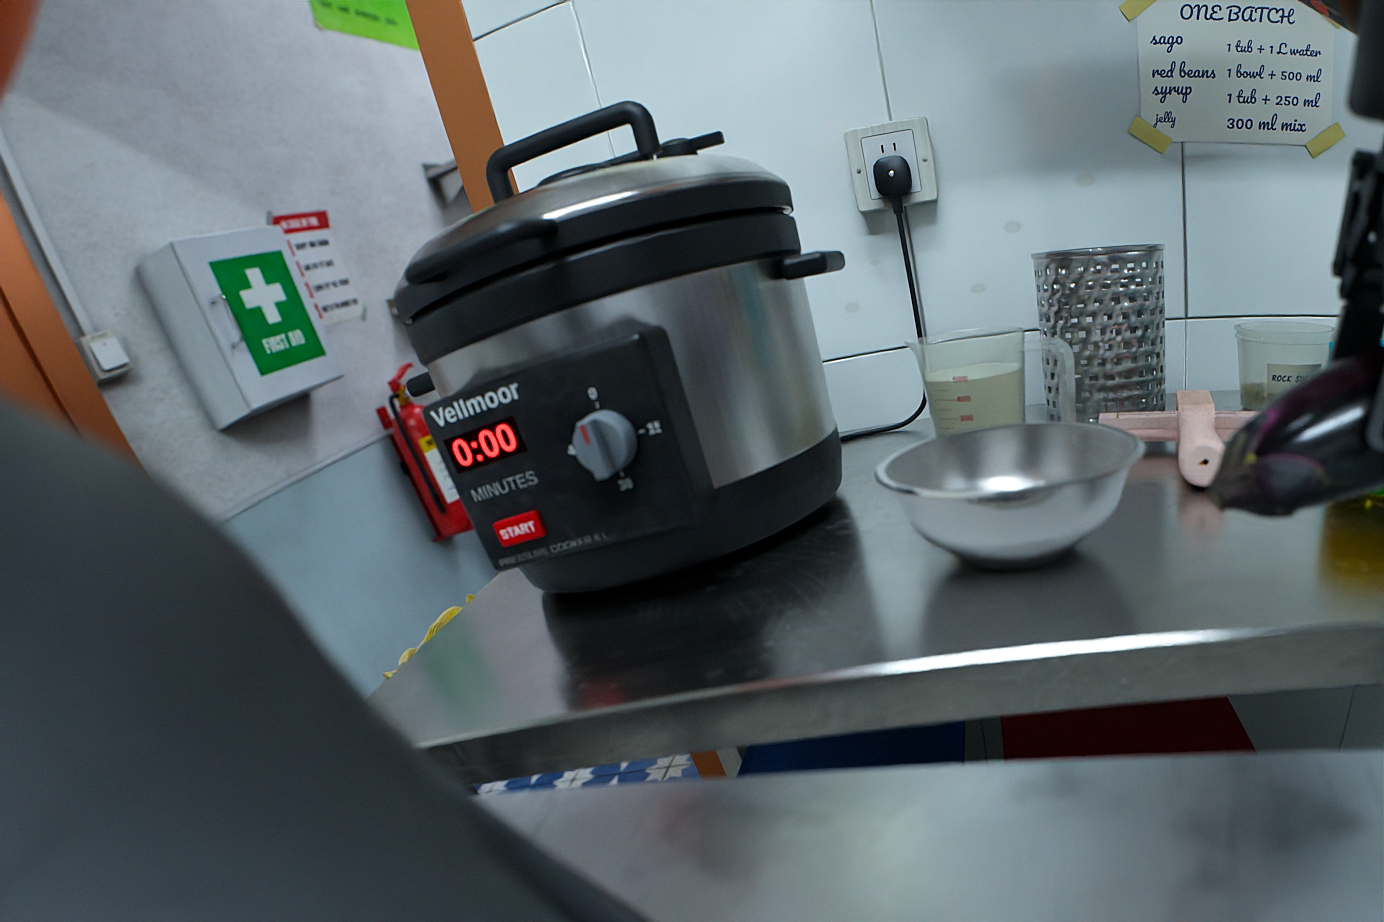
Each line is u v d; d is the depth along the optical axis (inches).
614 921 8.54
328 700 4.69
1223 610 14.04
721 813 11.60
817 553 19.44
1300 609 13.74
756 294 16.15
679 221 14.13
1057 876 9.58
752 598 17.77
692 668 15.40
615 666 16.22
